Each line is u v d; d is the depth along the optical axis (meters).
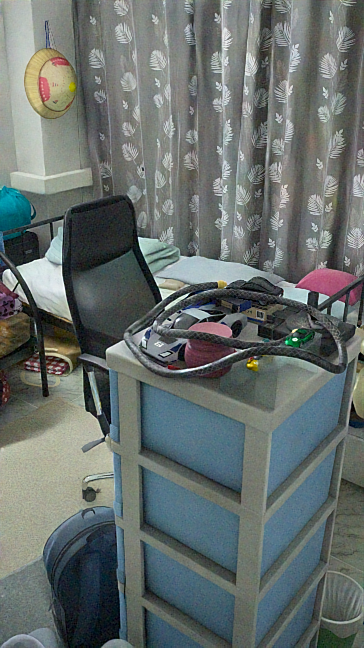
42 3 3.614
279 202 3.444
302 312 1.409
